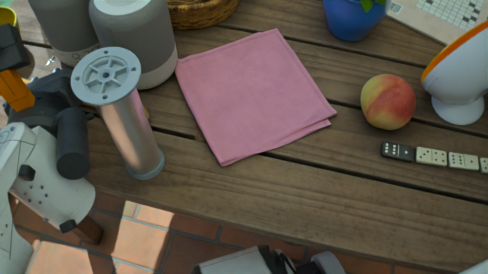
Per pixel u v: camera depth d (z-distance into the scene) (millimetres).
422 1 744
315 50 688
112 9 514
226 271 630
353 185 564
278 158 601
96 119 626
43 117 448
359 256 532
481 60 495
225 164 579
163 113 629
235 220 542
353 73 663
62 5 544
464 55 502
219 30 715
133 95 435
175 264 1235
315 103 629
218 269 640
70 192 423
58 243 1270
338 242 524
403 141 598
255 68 664
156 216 1315
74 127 428
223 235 1280
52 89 528
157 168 571
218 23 726
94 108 637
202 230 1290
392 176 570
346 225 535
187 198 559
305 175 573
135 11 513
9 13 672
